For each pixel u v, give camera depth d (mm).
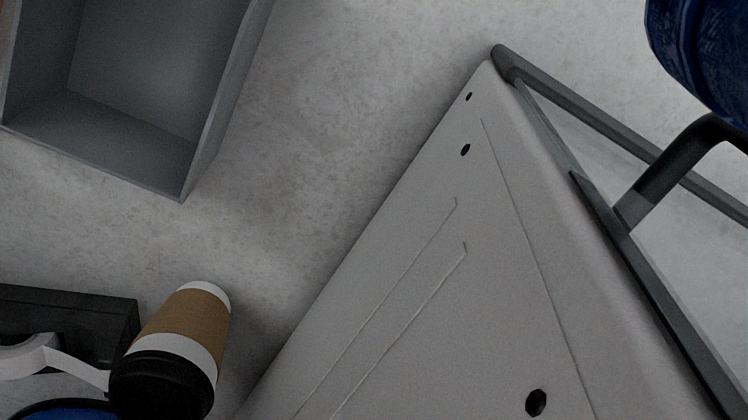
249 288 450
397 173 400
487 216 225
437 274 238
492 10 348
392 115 381
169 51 364
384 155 394
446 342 204
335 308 367
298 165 400
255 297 454
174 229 428
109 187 414
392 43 360
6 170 412
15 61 302
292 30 358
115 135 357
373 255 348
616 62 359
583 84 366
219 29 356
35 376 503
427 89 372
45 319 426
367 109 380
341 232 424
